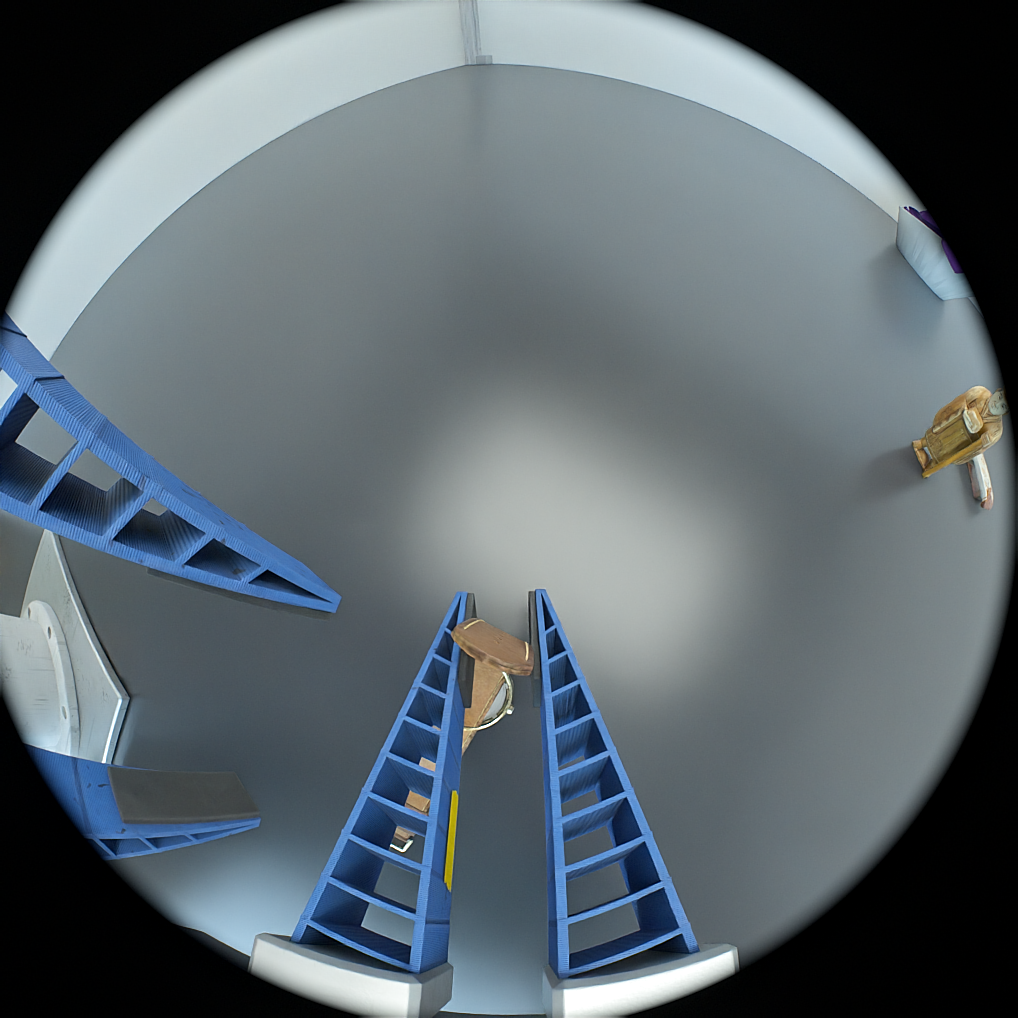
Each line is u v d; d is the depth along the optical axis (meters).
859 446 0.151
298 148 0.309
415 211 0.217
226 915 0.088
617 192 0.219
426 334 0.178
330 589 0.059
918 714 0.100
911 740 0.096
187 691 0.132
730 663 0.127
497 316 0.180
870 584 0.129
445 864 0.051
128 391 0.192
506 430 0.160
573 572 0.142
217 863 0.102
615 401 0.162
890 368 0.167
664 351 0.170
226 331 0.195
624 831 0.053
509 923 0.097
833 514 0.141
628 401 0.162
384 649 0.137
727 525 0.144
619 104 0.317
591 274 0.187
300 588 0.056
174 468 0.167
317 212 0.231
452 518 0.151
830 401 0.159
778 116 0.287
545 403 0.163
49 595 0.139
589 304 0.180
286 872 0.104
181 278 0.230
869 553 0.134
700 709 0.123
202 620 0.142
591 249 0.195
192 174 0.288
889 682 0.112
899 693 0.108
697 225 0.206
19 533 0.168
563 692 0.078
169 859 0.097
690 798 0.112
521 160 0.239
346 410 0.168
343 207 0.229
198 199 0.304
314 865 0.107
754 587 0.135
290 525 0.153
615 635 0.135
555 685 0.092
